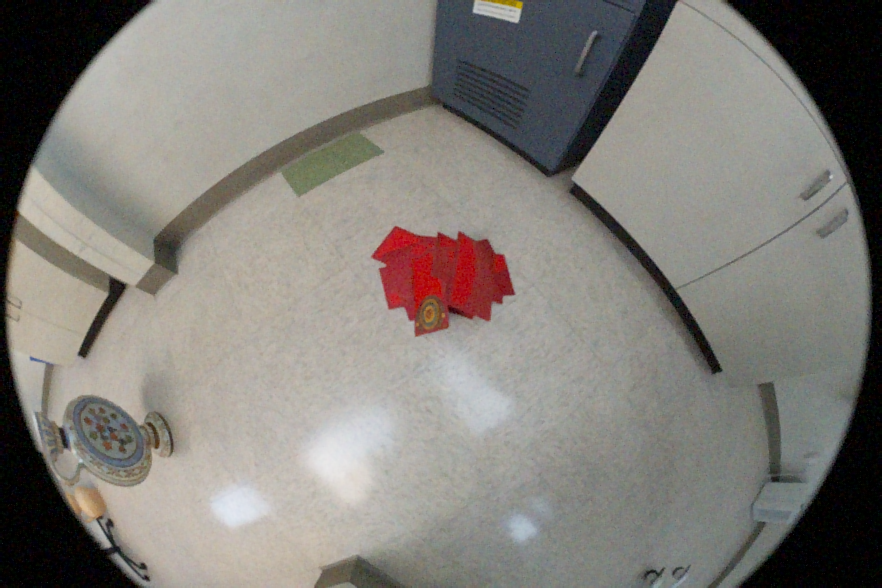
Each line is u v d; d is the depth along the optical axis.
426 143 0.745
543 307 0.588
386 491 0.439
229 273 0.570
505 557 0.381
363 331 0.548
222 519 0.344
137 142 0.238
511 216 0.665
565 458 0.477
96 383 0.376
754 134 0.130
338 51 0.433
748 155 0.171
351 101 0.633
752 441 0.446
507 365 0.542
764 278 0.256
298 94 0.497
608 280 0.625
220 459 0.414
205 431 0.432
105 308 0.458
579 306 0.595
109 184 0.233
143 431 0.319
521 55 0.406
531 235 0.650
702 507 0.374
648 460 0.467
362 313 0.560
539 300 0.593
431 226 0.639
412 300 0.569
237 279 0.566
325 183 0.672
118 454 0.180
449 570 0.365
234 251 0.590
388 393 0.510
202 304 0.537
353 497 0.428
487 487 0.453
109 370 0.414
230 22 0.159
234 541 0.319
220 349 0.506
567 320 0.582
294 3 0.209
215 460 0.410
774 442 0.376
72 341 0.273
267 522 0.371
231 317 0.534
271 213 0.633
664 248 0.488
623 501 0.428
